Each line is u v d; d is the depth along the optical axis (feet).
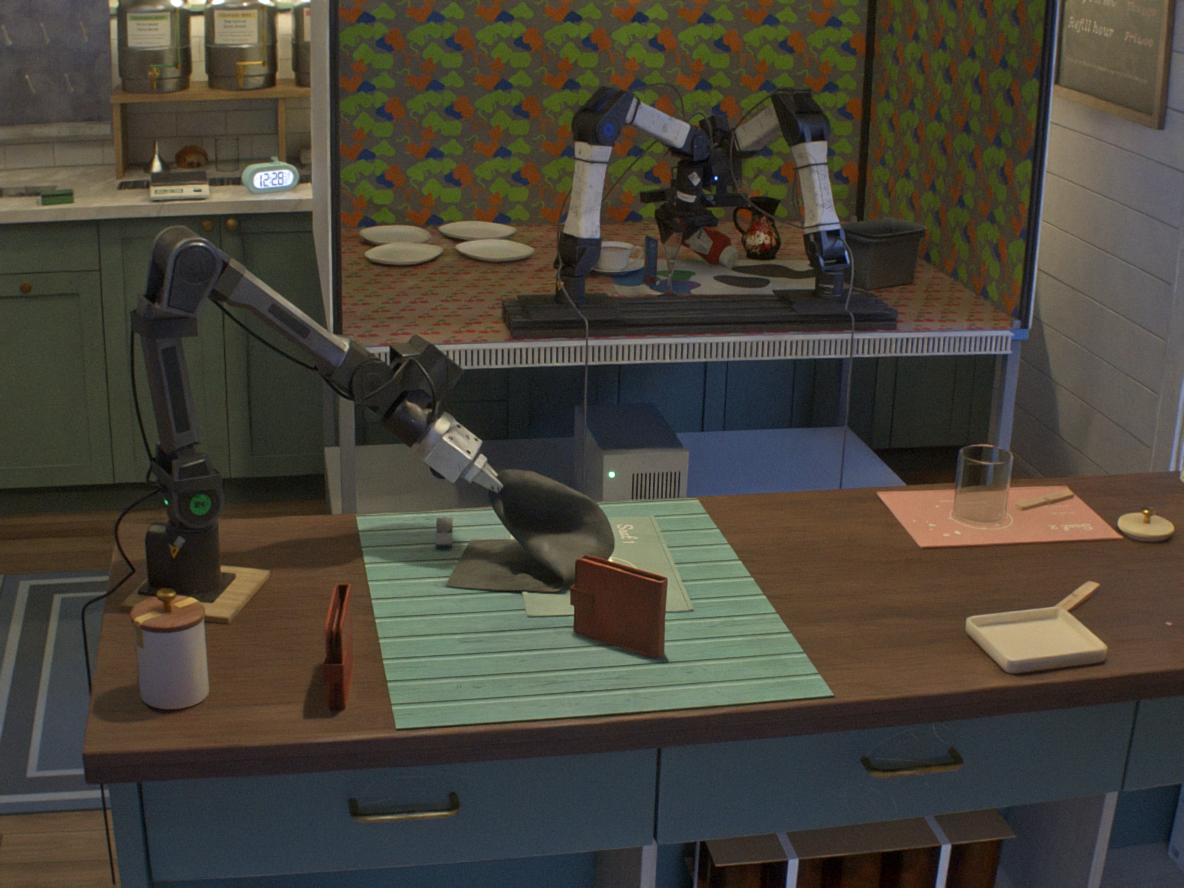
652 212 14.909
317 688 5.895
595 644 6.276
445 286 12.607
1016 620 6.484
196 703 5.735
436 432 6.731
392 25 13.905
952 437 16.626
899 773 6.131
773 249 13.623
